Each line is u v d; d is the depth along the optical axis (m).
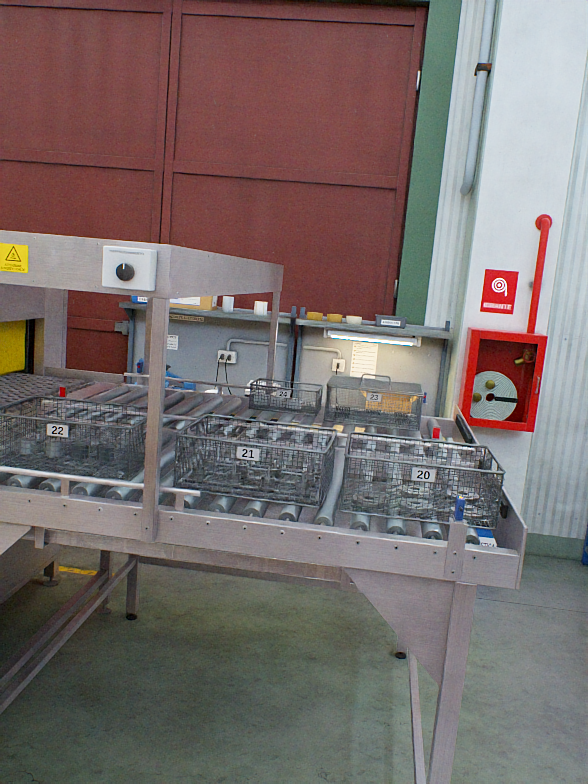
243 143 4.910
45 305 3.463
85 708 2.869
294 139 4.858
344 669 3.327
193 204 5.017
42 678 3.046
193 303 4.753
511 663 3.515
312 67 4.780
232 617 3.729
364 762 2.695
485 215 4.319
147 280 1.567
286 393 3.024
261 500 1.840
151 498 1.693
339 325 4.648
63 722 2.771
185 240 5.063
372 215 4.874
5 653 3.210
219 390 3.394
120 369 5.269
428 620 1.706
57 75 4.992
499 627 3.883
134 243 1.603
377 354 4.894
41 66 4.988
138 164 5.000
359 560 1.686
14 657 2.754
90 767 2.540
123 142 5.001
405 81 4.723
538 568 4.778
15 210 5.171
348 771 2.638
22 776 2.467
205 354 5.040
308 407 3.022
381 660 3.435
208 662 3.284
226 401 3.382
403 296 4.837
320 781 2.572
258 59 4.814
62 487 1.766
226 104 4.885
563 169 4.226
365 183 4.835
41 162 5.089
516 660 3.548
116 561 4.294
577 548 4.968
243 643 3.479
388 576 1.701
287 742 2.771
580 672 3.488
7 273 1.650
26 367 3.540
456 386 4.499
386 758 2.729
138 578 3.594
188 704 2.955
